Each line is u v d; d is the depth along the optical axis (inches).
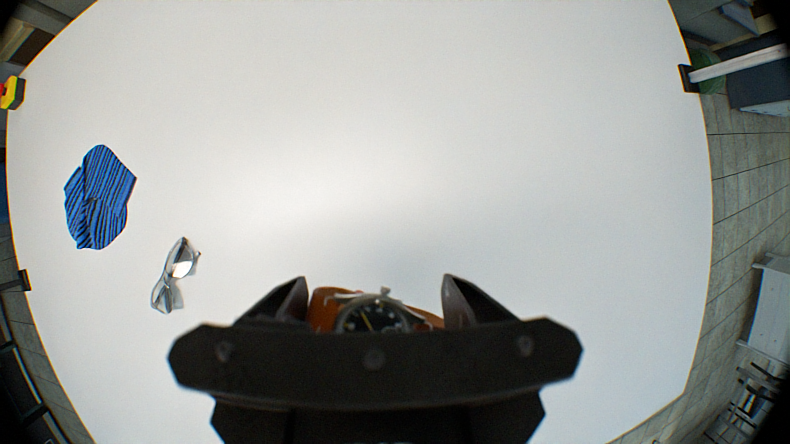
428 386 2.26
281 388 2.16
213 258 14.41
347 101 13.94
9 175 12.90
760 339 43.83
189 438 15.60
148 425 15.48
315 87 13.82
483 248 14.80
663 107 14.42
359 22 13.55
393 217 14.51
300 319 4.82
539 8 13.67
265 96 13.76
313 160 14.15
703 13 30.59
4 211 29.98
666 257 15.39
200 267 14.43
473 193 14.53
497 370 2.36
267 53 13.53
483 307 4.87
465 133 14.25
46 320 14.38
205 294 14.58
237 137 13.90
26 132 12.73
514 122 14.27
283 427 2.80
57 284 14.15
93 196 13.58
